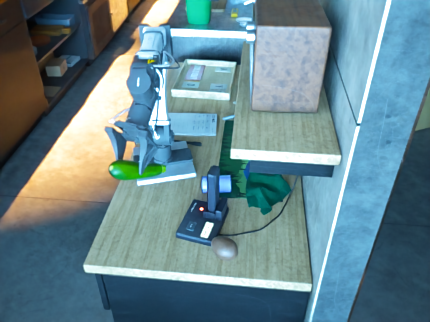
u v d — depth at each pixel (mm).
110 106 3238
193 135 1563
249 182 1323
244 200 1274
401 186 2481
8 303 1828
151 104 1008
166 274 1061
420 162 2674
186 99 1789
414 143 2848
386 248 2093
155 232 1165
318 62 841
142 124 960
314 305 1020
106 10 3991
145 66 1020
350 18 804
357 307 1821
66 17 3527
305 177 1276
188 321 1179
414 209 2322
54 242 2113
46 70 3420
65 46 3693
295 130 870
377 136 719
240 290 1070
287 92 885
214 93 1772
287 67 851
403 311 1806
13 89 2568
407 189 2460
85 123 3035
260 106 909
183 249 1116
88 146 2799
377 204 810
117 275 1085
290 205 1257
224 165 1414
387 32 613
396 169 756
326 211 923
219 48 2098
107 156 2709
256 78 870
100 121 3058
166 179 1338
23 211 2293
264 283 1044
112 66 3837
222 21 2157
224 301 1105
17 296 1856
